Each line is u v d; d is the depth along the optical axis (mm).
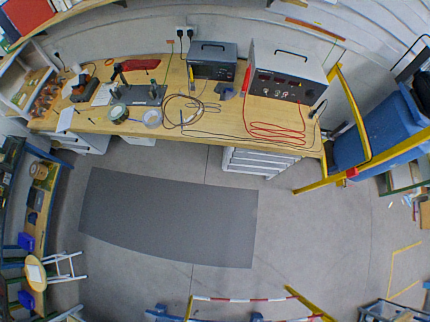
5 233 841
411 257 1053
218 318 1102
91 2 470
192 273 1285
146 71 960
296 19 687
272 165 1079
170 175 1618
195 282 1248
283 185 1575
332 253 1287
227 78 917
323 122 1601
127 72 1012
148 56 1073
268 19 750
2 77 722
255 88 846
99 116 876
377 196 1478
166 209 1494
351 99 783
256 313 1099
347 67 880
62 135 1082
